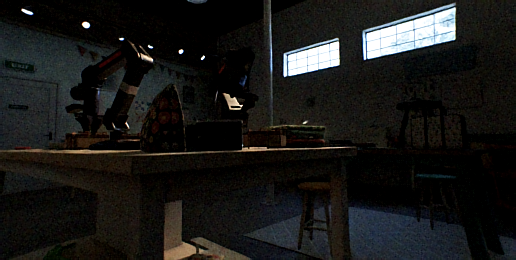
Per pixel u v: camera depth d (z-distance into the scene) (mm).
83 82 1171
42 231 2816
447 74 4721
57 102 5678
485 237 2317
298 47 6757
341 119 5919
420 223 2848
